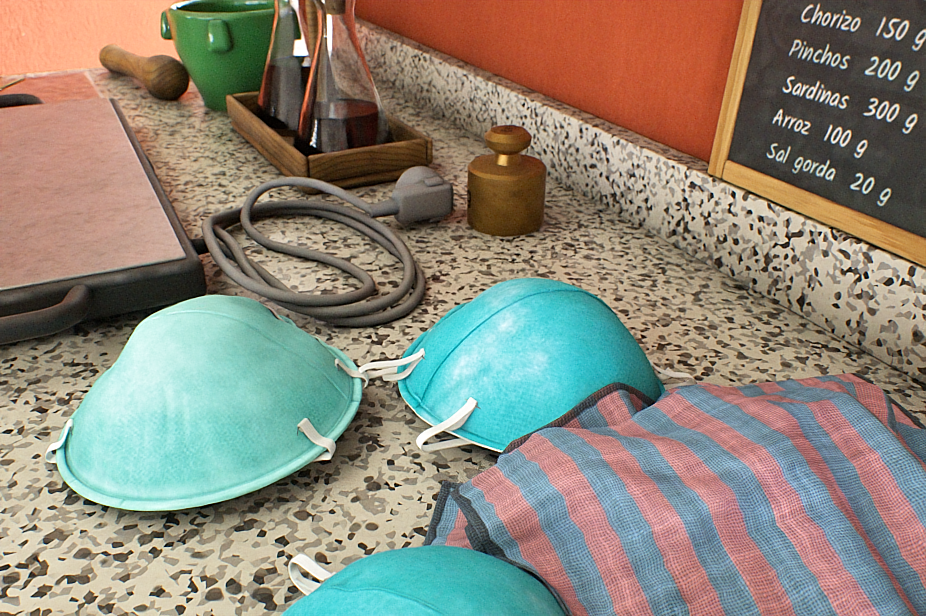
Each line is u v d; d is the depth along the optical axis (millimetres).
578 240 566
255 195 575
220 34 792
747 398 328
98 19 1983
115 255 464
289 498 336
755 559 277
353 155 643
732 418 318
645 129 590
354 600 227
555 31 665
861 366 423
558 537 286
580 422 342
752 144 481
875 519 292
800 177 454
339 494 338
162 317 354
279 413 334
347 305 455
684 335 451
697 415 326
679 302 485
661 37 554
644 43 571
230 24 797
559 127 652
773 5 453
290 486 342
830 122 432
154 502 318
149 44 2055
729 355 433
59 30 1957
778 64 456
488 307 368
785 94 455
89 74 1022
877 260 415
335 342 446
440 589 227
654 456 300
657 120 576
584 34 631
